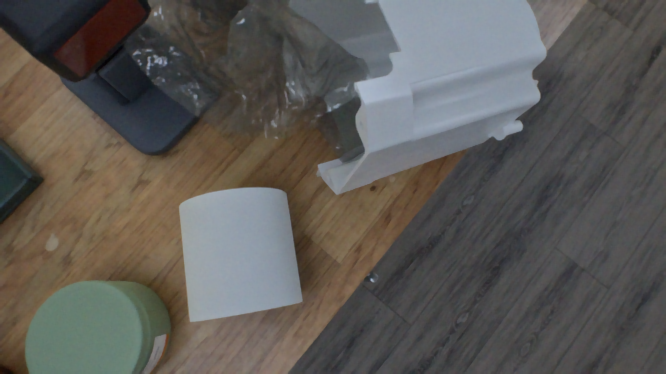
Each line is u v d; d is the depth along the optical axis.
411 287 1.235
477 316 1.216
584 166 1.309
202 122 0.371
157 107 0.362
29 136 0.370
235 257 0.269
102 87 0.328
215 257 0.270
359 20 0.321
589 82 1.370
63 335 0.285
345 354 1.196
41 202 0.357
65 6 0.209
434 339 1.203
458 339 1.203
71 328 0.286
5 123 0.373
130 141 0.356
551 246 1.257
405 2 0.243
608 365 1.184
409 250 1.258
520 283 1.235
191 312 0.277
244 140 0.368
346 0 0.293
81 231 0.351
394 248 1.259
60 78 0.369
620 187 1.294
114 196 0.358
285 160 0.363
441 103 0.251
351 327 1.212
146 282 0.342
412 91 0.228
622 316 1.212
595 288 1.230
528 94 0.270
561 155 1.317
